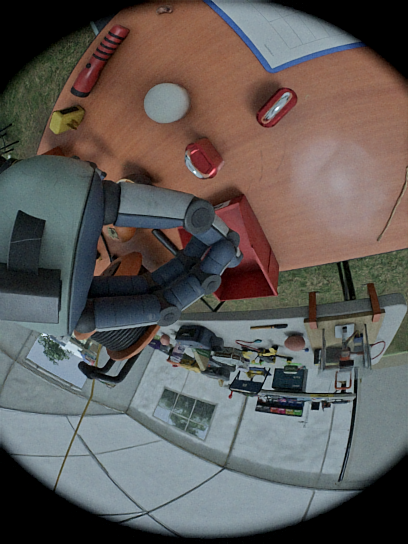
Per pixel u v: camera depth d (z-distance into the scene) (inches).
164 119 7.71
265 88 6.50
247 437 88.22
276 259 15.01
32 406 80.58
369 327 16.69
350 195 9.07
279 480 56.48
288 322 21.74
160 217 3.45
